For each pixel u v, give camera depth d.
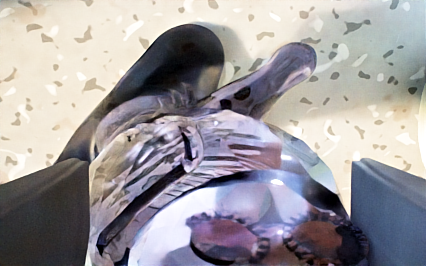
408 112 0.183
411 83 0.180
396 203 0.083
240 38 0.167
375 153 0.186
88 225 0.108
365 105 0.180
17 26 0.157
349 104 0.179
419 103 0.183
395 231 0.083
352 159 0.186
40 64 0.161
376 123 0.183
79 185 0.101
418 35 0.175
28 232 0.078
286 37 0.169
